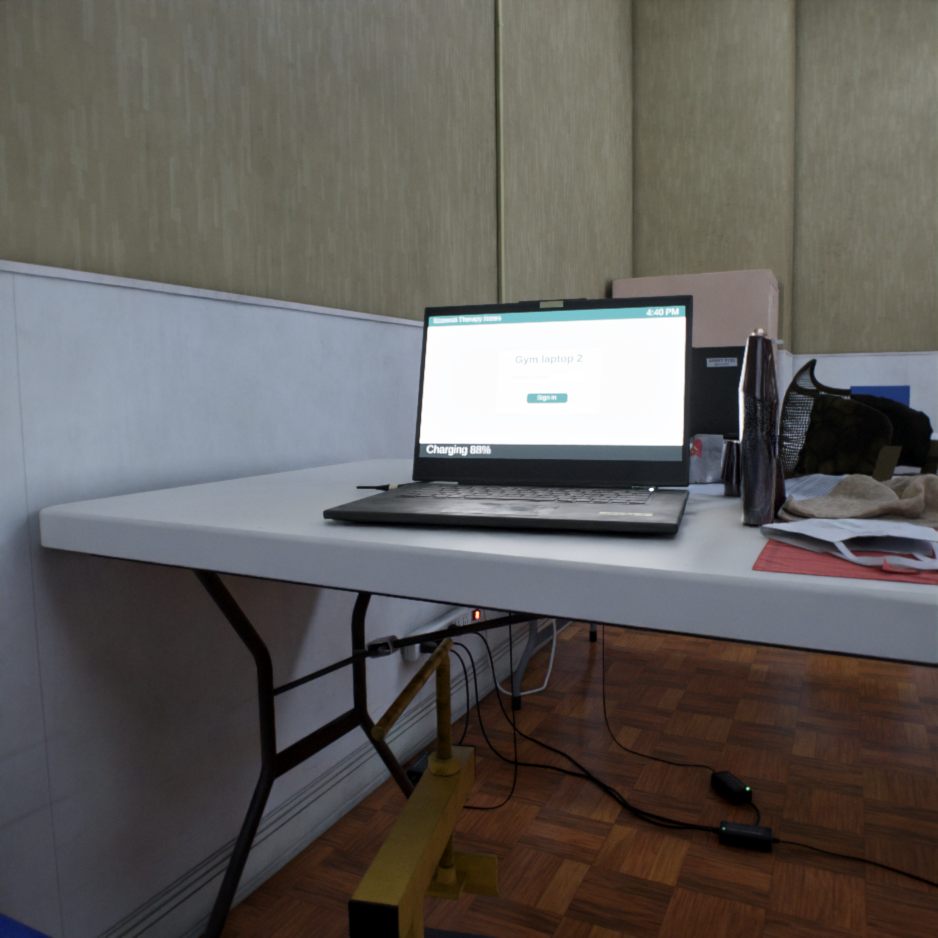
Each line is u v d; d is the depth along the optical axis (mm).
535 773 1749
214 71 1225
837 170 3721
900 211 3621
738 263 3419
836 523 677
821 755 1805
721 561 601
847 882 1332
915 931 1202
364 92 1605
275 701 1397
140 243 1109
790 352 3839
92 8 1020
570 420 965
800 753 1818
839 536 616
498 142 2204
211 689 1252
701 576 561
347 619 1596
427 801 963
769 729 1952
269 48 1339
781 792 1643
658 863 1403
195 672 1220
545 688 2253
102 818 1067
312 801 1497
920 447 1065
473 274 2098
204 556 794
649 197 3561
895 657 504
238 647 1307
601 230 3159
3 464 927
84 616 1035
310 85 1444
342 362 1553
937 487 746
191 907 1212
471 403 1008
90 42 1020
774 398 724
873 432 970
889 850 1422
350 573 708
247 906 1296
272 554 750
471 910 1282
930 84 3516
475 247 2104
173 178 1159
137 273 1106
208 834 1253
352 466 1423
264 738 1130
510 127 2294
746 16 3307
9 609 939
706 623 560
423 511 772
